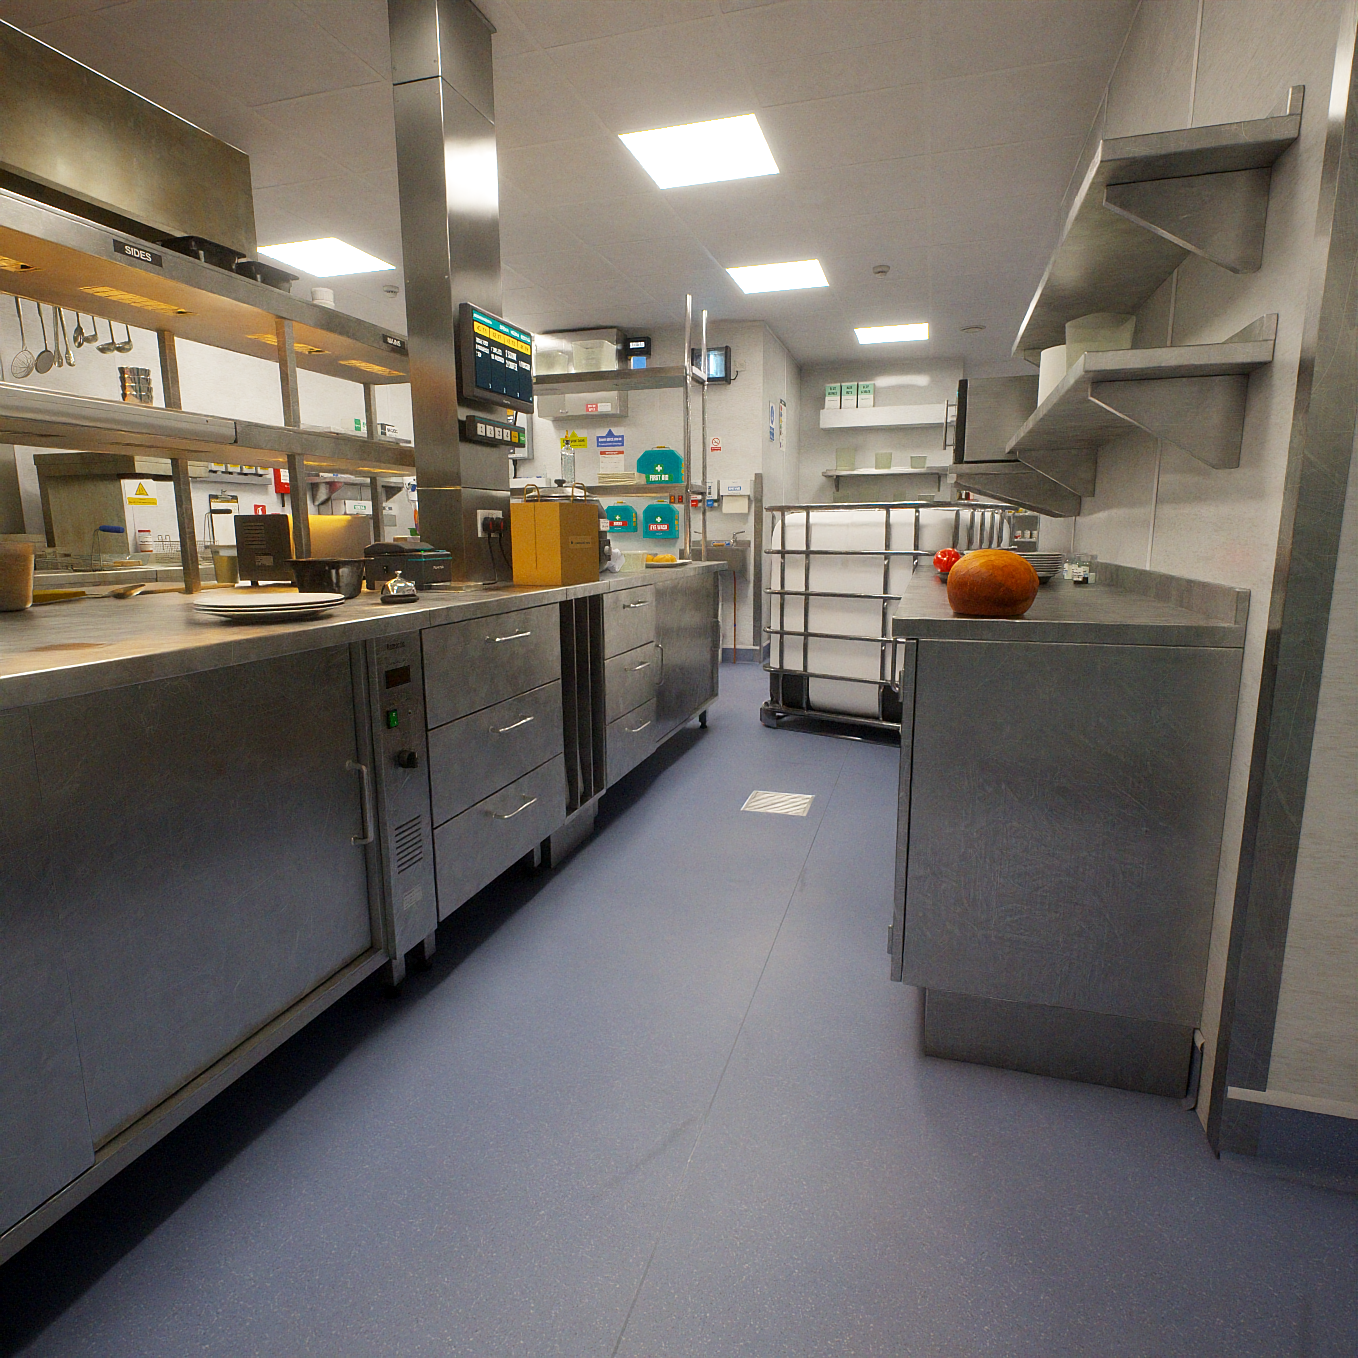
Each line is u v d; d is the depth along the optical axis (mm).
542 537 2504
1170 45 2079
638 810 3191
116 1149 1197
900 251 4680
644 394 6563
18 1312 1148
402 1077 1637
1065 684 1493
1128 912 1527
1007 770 1548
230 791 1392
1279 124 1282
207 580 4201
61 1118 1117
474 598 2063
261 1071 1658
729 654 6716
